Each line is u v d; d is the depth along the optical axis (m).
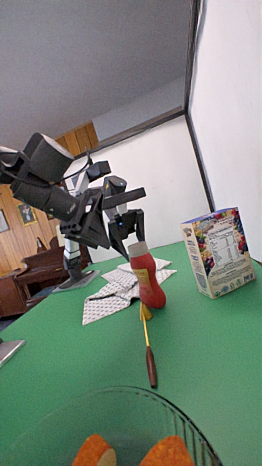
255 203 0.517
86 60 1.609
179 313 0.460
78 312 0.639
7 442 0.278
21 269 3.033
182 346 0.356
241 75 0.400
